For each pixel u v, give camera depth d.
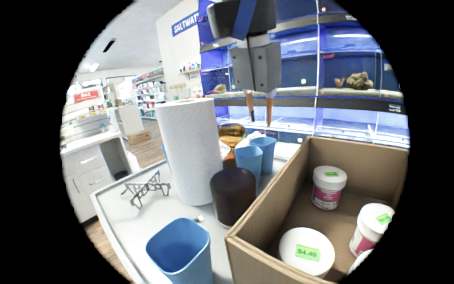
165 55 3.234
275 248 0.230
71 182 1.035
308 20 0.953
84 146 1.105
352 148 0.289
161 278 0.195
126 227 0.290
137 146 3.283
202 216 0.314
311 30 1.254
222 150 0.630
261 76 0.256
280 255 0.153
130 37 3.649
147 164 2.380
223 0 0.198
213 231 0.277
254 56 0.241
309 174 0.367
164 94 5.802
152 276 0.197
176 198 0.374
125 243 0.253
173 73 3.271
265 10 0.192
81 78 5.929
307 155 0.343
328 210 0.285
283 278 0.098
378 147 0.258
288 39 1.402
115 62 5.884
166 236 0.179
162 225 0.296
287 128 1.262
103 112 1.347
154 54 5.973
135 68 7.986
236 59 0.270
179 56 2.973
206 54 1.710
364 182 0.293
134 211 0.336
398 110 0.770
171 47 3.027
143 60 6.658
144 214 0.326
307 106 1.125
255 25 0.203
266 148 0.395
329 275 0.175
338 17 0.831
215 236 0.266
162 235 0.174
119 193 0.404
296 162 0.266
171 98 3.638
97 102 1.382
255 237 0.169
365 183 0.292
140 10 2.393
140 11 2.433
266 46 0.223
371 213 0.180
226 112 2.154
